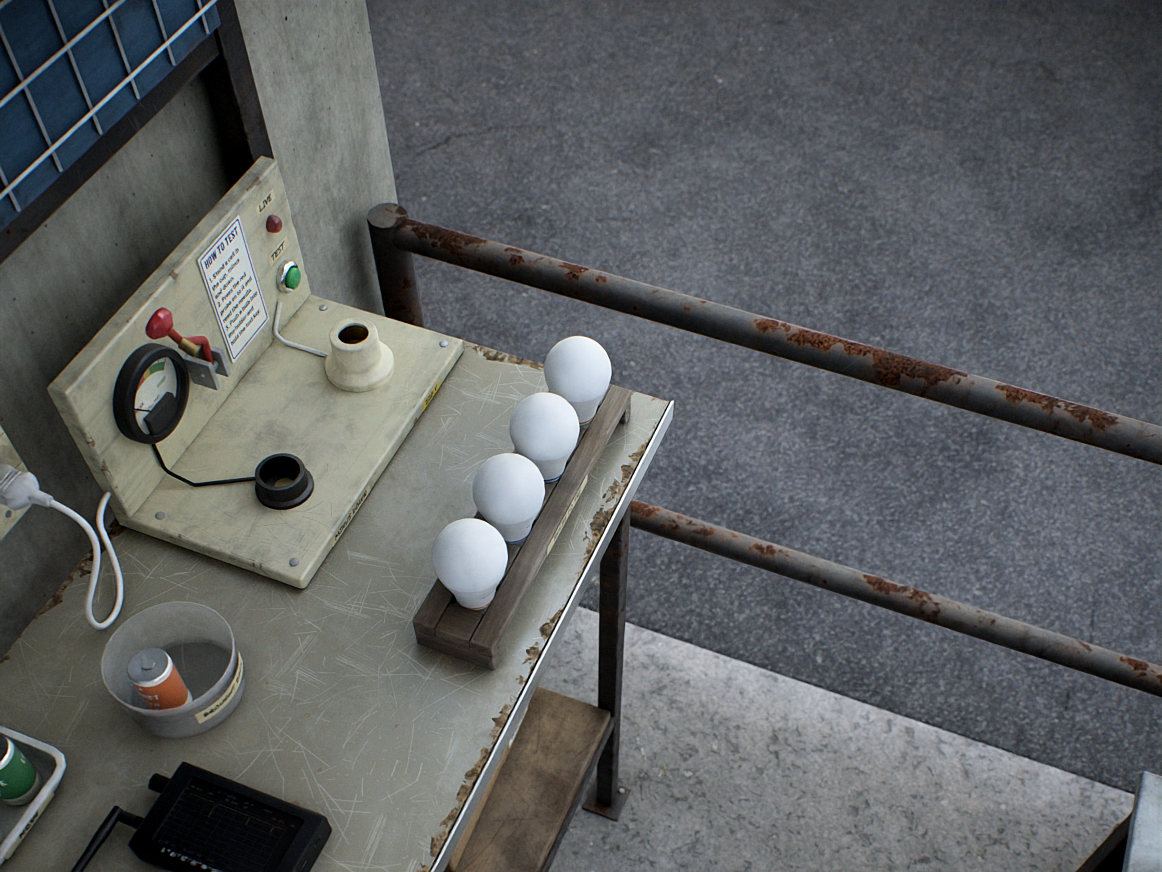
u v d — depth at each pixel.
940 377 1.238
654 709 1.952
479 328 2.450
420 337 1.149
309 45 1.185
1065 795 1.873
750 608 2.068
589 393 1.015
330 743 0.922
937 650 2.024
